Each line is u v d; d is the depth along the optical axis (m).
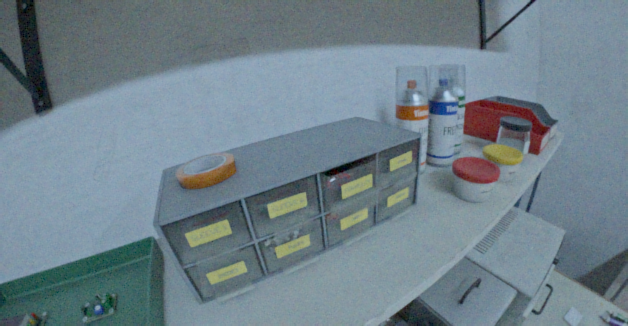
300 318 0.181
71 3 0.158
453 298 0.403
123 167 0.252
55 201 0.211
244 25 0.270
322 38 0.324
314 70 0.336
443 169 0.386
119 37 0.204
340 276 0.219
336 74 0.355
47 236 0.212
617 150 0.584
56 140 0.197
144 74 0.233
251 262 0.242
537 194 1.028
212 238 0.184
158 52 0.233
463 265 0.472
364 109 0.401
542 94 0.879
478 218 0.260
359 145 0.253
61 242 0.225
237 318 0.184
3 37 0.120
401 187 0.321
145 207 0.279
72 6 0.160
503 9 0.547
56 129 0.194
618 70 0.496
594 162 0.703
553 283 0.498
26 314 0.132
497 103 0.511
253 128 0.322
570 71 0.710
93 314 0.165
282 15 0.287
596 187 0.708
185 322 0.178
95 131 0.222
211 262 0.245
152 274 0.201
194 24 0.241
